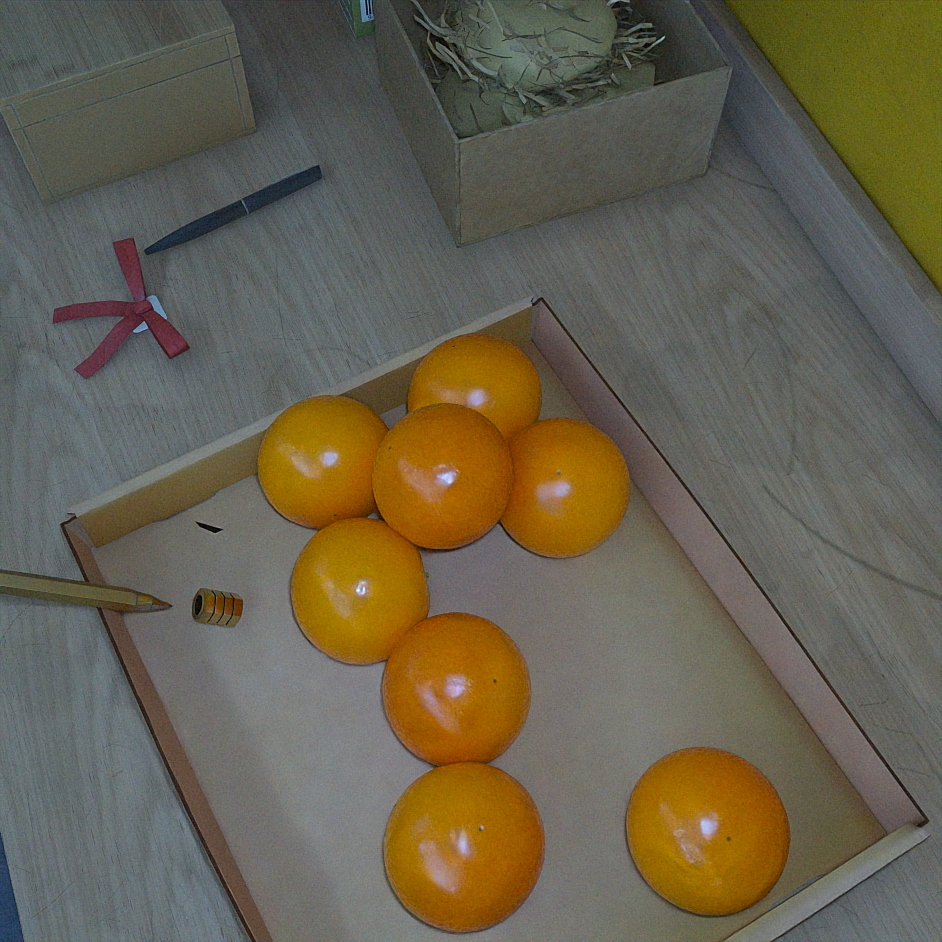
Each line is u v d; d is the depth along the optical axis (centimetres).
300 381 77.9
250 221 84.3
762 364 78.7
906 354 77.1
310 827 64.1
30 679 68.2
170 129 84.4
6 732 66.8
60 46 78.7
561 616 69.9
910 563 71.9
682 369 78.5
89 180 84.8
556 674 68.2
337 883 62.7
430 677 60.3
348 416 67.6
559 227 84.1
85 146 82.3
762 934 57.6
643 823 58.6
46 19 79.9
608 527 67.6
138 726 66.9
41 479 74.4
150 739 66.6
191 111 84.0
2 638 69.4
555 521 66.4
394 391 75.0
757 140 85.6
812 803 64.8
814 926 62.1
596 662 68.6
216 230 83.9
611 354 79.0
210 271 82.2
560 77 77.6
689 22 81.0
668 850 57.4
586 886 62.7
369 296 81.2
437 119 76.9
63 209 84.7
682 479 74.6
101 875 63.1
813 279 82.0
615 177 82.9
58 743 66.5
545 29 77.1
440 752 60.9
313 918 61.9
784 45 82.0
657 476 71.6
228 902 62.5
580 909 62.2
